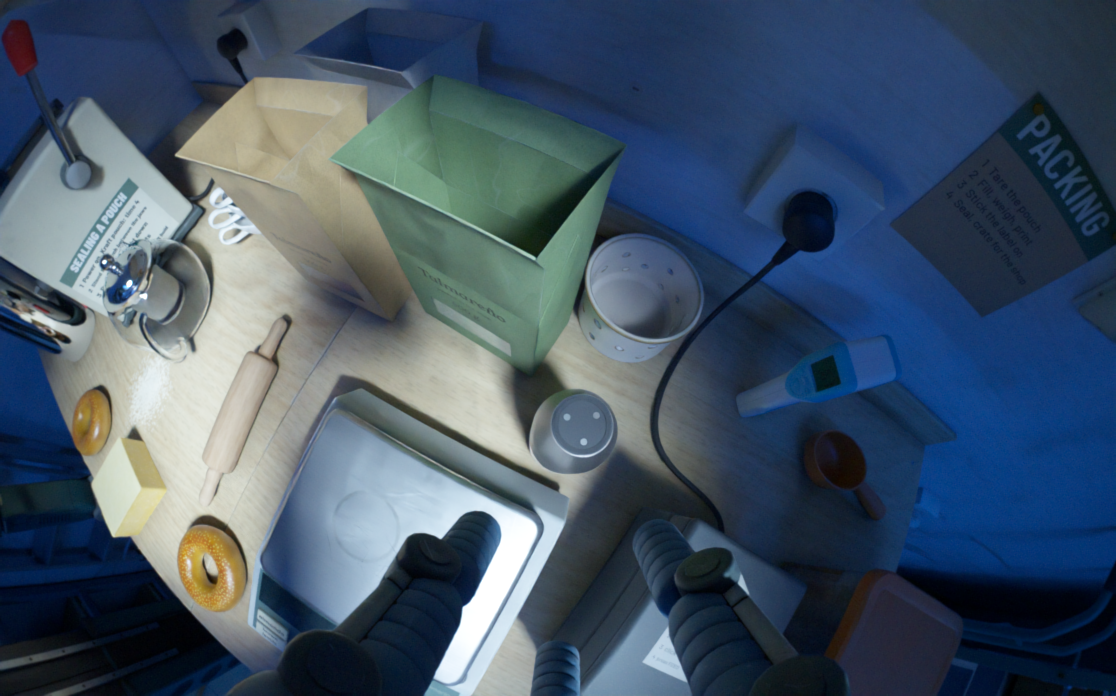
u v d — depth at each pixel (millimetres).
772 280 361
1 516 168
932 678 164
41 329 277
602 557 343
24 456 378
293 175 186
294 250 318
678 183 326
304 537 256
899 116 147
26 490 224
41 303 270
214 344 389
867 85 147
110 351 378
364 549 257
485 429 375
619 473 367
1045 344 153
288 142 272
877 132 168
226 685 899
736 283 387
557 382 392
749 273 374
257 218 277
